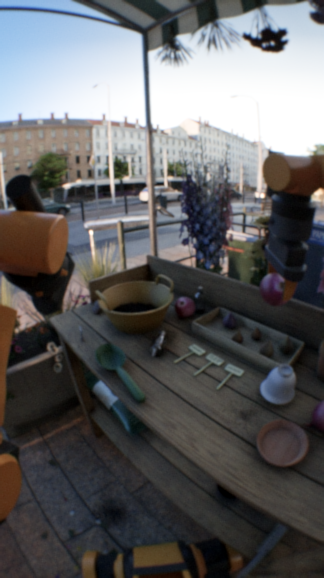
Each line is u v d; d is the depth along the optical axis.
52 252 0.230
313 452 0.353
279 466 0.343
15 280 0.280
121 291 0.941
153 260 1.125
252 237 2.076
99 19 0.581
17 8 0.343
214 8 0.474
